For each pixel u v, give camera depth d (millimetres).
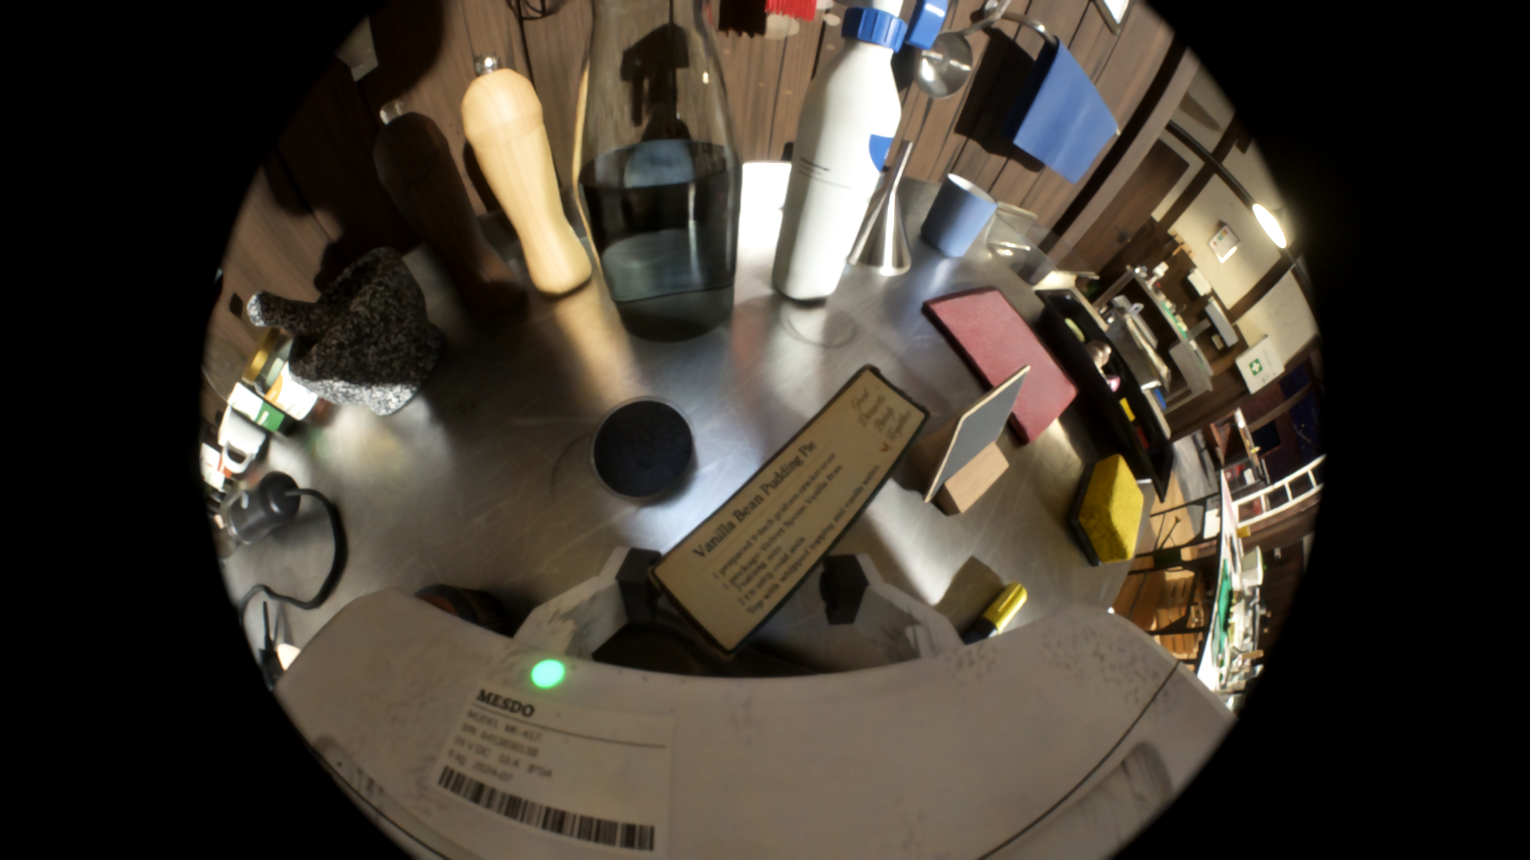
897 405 105
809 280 224
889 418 102
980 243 400
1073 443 225
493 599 115
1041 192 428
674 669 118
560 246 191
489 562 127
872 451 94
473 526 133
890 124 117
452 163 103
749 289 249
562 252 195
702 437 182
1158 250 1227
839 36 166
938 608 148
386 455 135
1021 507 185
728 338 220
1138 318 1077
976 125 281
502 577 125
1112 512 146
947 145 315
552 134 179
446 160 96
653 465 150
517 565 130
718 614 66
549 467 160
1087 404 259
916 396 218
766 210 325
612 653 117
